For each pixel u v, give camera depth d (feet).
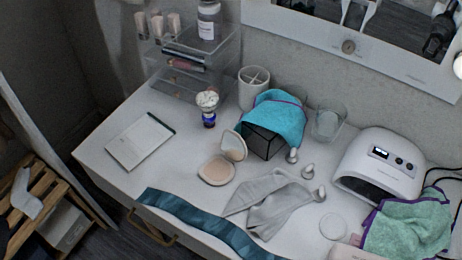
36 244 3.186
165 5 2.573
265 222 1.818
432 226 1.621
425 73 1.618
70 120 4.759
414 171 1.762
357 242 1.751
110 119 2.398
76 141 5.006
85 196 3.257
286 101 2.137
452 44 1.394
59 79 4.208
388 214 1.821
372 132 2.021
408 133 2.171
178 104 2.516
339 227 1.817
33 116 3.988
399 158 1.820
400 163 1.795
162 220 1.944
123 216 4.358
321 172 2.104
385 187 1.733
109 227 4.225
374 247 1.711
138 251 4.014
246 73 2.394
